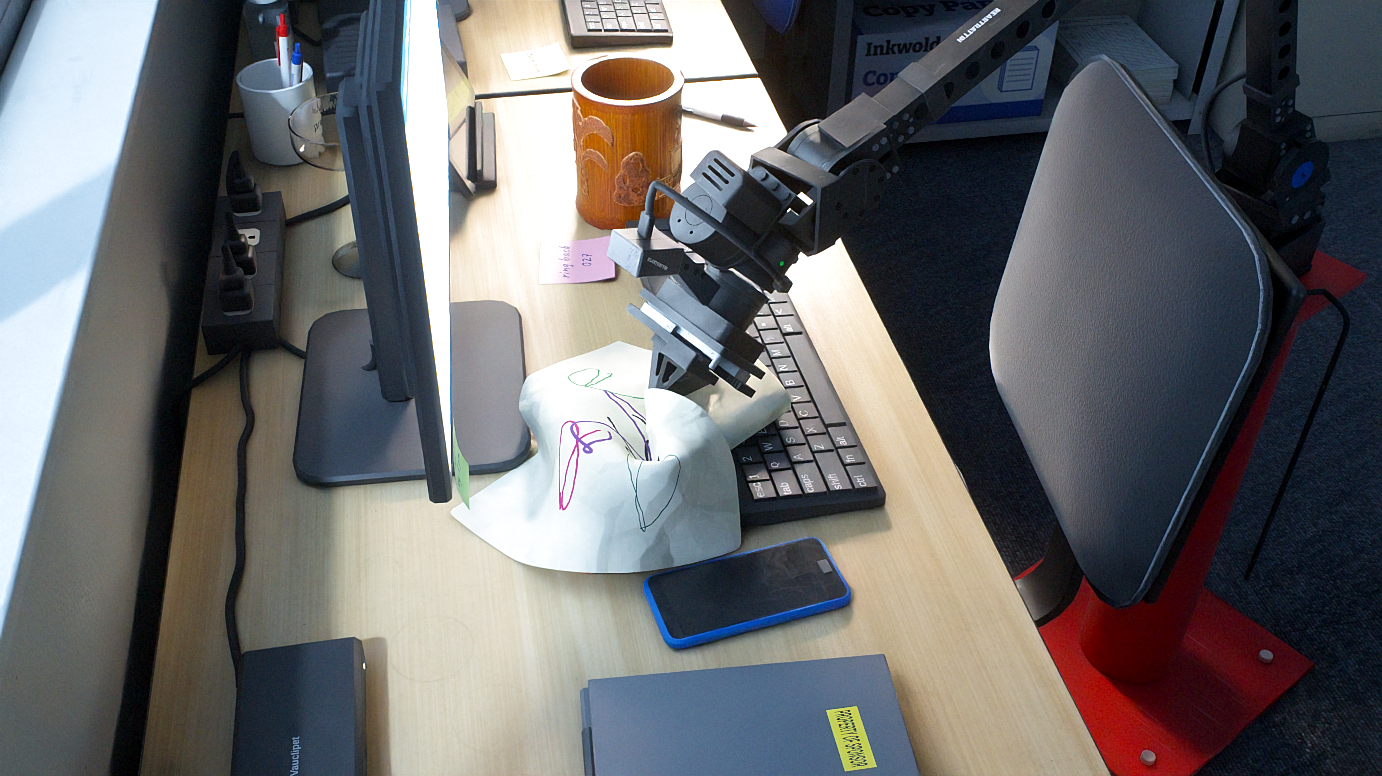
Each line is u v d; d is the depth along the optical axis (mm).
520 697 974
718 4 1887
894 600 1050
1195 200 1089
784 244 1100
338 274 1375
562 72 1723
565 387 1143
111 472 1055
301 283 1362
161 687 977
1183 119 3108
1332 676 1930
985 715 968
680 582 1048
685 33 1815
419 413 906
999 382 1458
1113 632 1862
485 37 1797
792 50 3142
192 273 1466
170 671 988
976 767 934
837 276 1384
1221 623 1986
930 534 1105
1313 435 2329
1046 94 3126
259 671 952
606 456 1041
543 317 1324
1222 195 1074
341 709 928
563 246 1418
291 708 928
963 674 995
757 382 1166
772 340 1270
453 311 1310
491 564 1073
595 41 1770
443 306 1024
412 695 974
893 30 2857
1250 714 1862
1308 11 2880
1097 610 1879
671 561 1050
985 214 2857
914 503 1132
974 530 1109
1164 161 1136
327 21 1741
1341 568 2091
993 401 2387
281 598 1043
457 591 1051
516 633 1019
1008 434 2320
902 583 1063
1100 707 1867
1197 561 1750
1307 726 1863
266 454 1168
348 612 1033
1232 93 3052
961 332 2540
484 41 1788
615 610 1038
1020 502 2193
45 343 914
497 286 1363
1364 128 3109
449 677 987
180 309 1382
